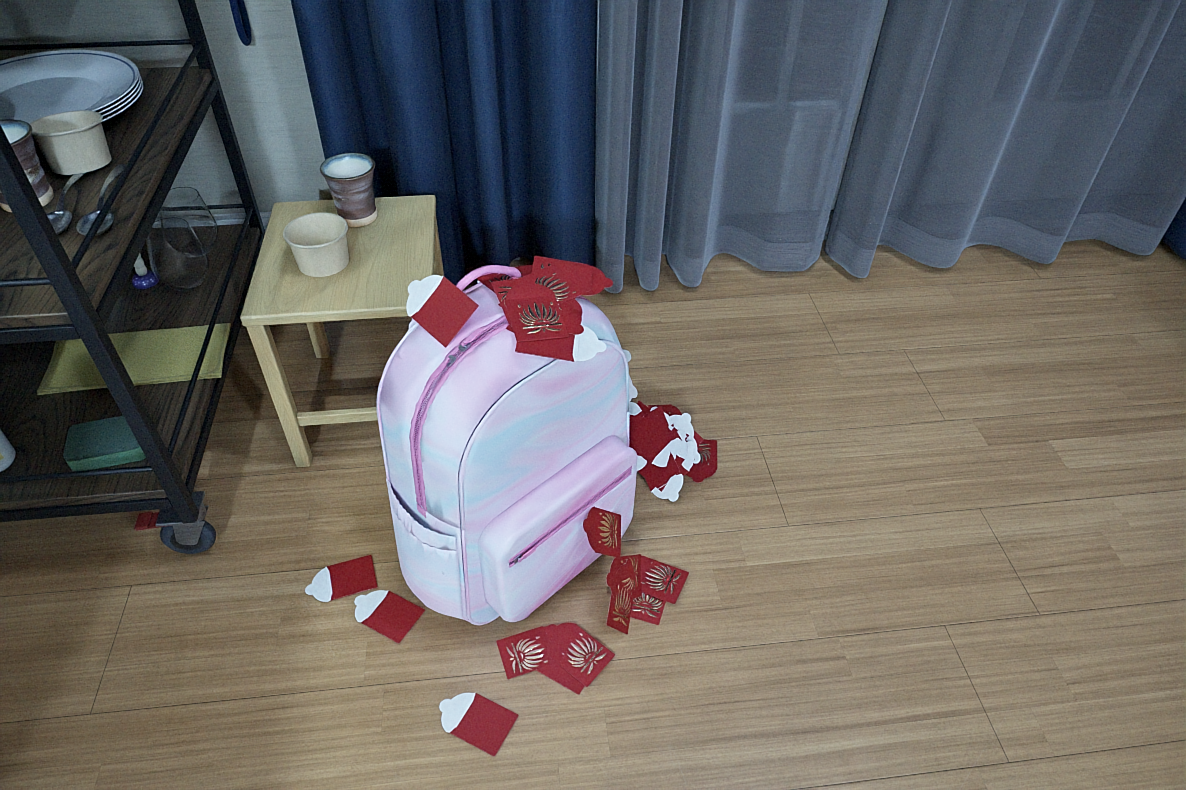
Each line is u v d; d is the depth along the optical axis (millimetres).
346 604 1165
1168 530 1282
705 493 1320
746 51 1460
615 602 1117
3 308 886
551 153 1436
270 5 1376
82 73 1255
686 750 1025
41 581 1183
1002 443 1410
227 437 1390
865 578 1210
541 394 938
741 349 1575
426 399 898
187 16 1276
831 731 1045
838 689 1086
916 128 1613
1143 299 1711
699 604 1175
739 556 1235
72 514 1097
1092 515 1301
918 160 1651
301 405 1447
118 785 983
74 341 1291
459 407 888
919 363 1555
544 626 1145
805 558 1234
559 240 1553
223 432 1398
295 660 1103
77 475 1054
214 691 1070
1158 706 1076
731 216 1703
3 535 1239
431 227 1286
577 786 992
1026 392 1502
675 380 1510
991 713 1066
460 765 1008
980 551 1248
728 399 1476
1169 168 1664
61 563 1205
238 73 1447
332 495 1305
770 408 1461
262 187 1602
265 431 1401
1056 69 1542
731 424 1432
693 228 1585
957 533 1272
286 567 1207
